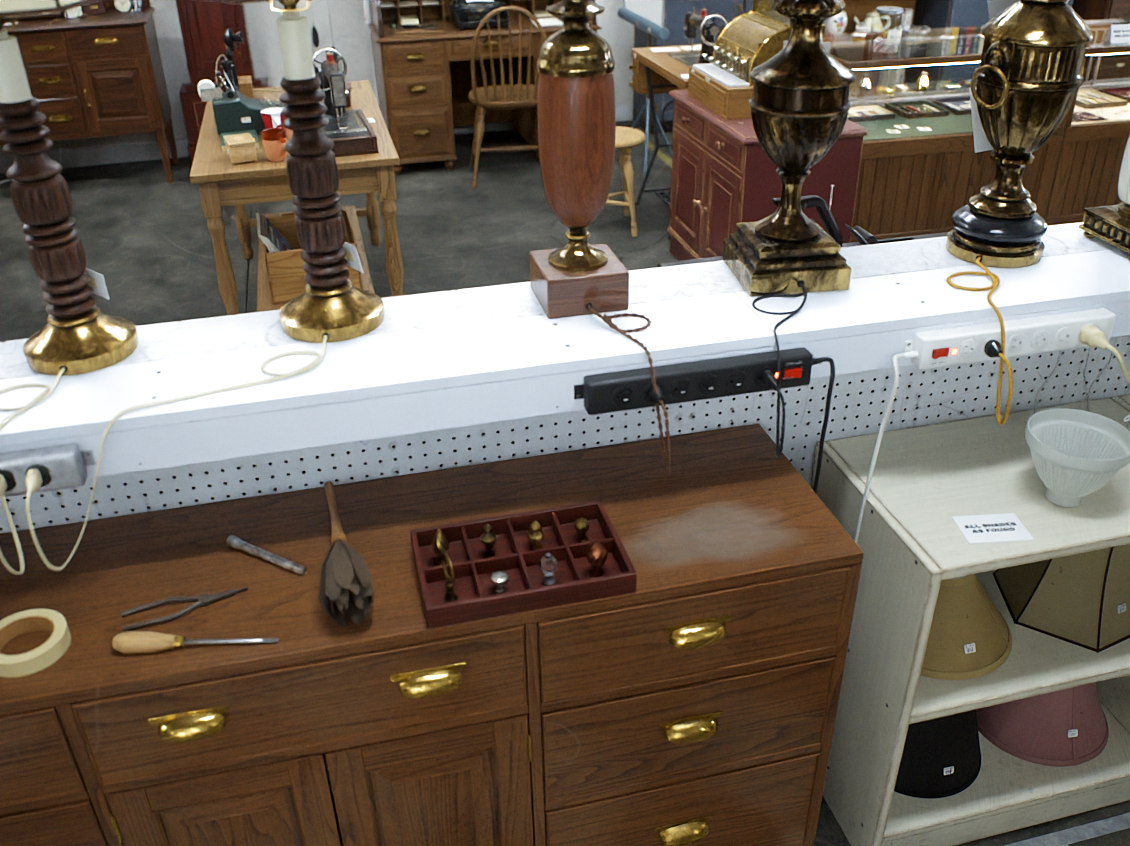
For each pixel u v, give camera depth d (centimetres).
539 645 148.4
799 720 170.9
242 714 141.4
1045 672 185.1
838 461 188.0
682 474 174.3
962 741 198.8
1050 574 192.3
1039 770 205.7
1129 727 213.8
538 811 166.4
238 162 351.2
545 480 173.4
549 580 148.6
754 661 160.9
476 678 148.6
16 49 134.2
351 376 148.7
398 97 570.5
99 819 144.6
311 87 144.5
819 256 170.7
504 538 158.8
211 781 146.1
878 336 163.4
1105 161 459.6
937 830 198.2
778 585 154.1
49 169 141.2
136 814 145.8
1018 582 200.3
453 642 144.1
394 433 150.8
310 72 144.5
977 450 190.5
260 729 143.5
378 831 160.0
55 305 150.7
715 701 163.5
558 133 152.0
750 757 172.6
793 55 157.6
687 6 620.5
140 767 141.7
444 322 164.1
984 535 167.9
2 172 613.2
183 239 507.8
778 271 169.6
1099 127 449.2
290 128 146.7
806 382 160.4
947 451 190.3
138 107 563.0
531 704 153.9
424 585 144.6
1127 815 207.5
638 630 151.7
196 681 136.7
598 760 163.7
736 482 171.9
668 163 604.8
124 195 570.9
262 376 149.2
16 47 134.2
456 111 654.5
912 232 452.5
